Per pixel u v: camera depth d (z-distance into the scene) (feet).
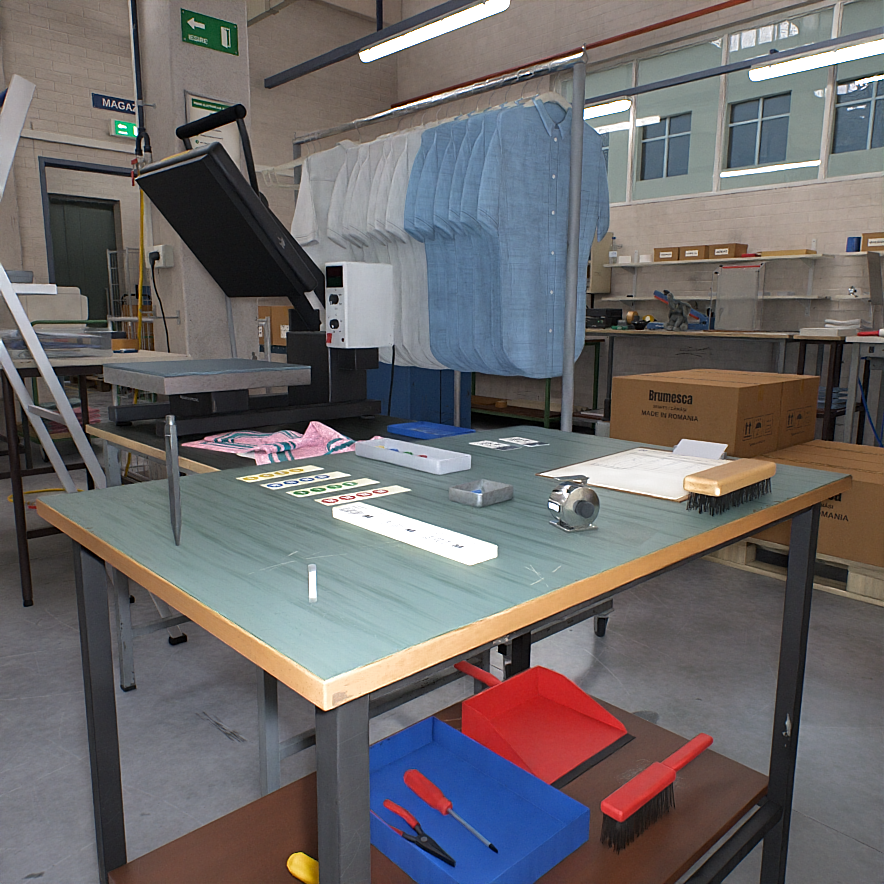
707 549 2.976
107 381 6.254
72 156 19.853
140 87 9.839
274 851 3.500
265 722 4.796
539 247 6.796
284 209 24.269
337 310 6.373
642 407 10.874
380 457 3.933
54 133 19.385
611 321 19.440
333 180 8.486
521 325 6.766
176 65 9.605
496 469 3.762
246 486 3.366
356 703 1.810
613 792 3.612
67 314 17.650
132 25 9.704
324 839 1.884
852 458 10.202
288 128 23.985
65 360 8.475
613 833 3.636
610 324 19.413
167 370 5.661
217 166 5.470
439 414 16.195
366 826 1.889
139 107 9.872
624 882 3.328
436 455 3.938
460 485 3.174
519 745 4.346
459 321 7.025
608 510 3.004
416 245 7.360
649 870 3.400
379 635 1.838
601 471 3.669
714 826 3.693
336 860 1.852
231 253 6.240
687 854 3.502
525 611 2.056
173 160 5.814
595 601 2.477
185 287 10.069
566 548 2.520
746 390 9.936
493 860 3.443
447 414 16.359
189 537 2.613
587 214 7.202
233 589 2.132
